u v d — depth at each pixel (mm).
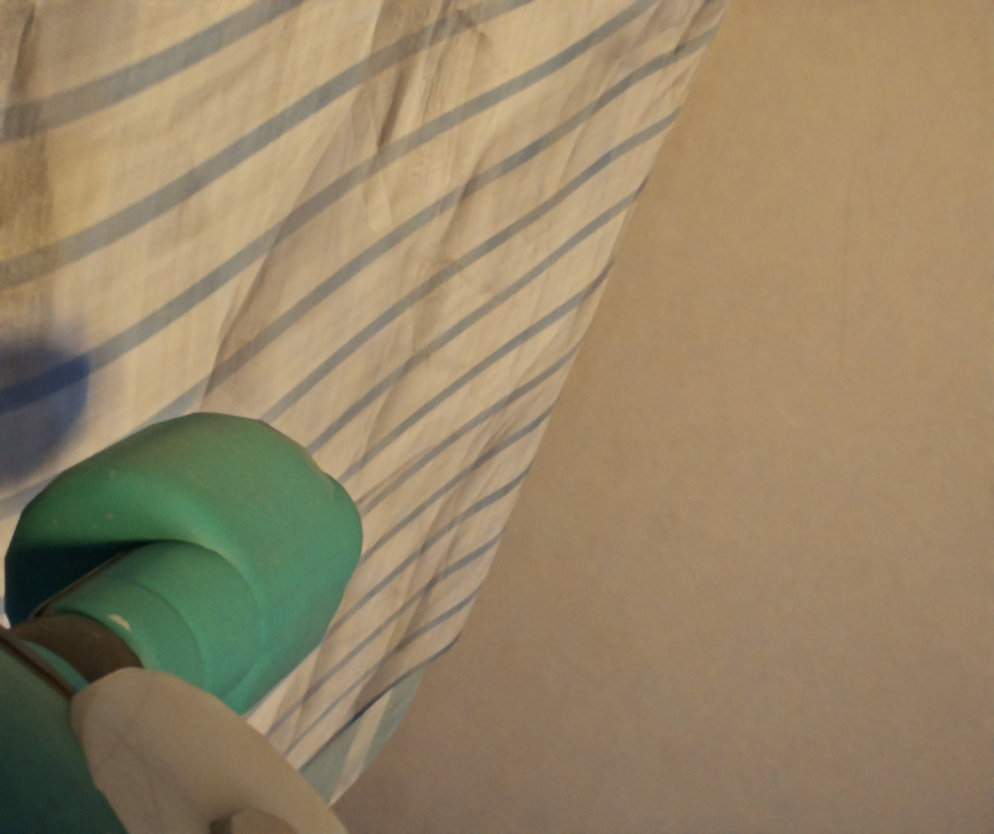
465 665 604
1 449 215
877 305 453
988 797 504
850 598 500
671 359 497
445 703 619
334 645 400
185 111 207
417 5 245
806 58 432
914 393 458
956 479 463
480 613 588
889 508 479
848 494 484
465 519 434
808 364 473
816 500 491
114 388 233
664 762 572
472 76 278
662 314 492
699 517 518
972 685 489
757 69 441
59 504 128
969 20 403
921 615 489
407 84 258
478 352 367
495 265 344
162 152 208
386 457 354
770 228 460
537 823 622
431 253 309
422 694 623
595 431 525
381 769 657
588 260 393
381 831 676
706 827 575
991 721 491
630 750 578
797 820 551
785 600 514
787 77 437
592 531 543
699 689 549
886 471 474
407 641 452
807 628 514
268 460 138
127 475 127
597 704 577
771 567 511
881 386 463
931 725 504
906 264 443
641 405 511
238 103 217
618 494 531
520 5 278
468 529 440
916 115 422
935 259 437
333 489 144
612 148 364
